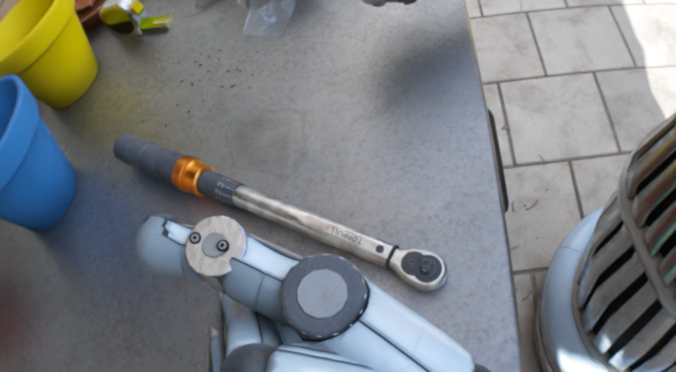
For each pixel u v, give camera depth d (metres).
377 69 0.421
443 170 0.359
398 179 0.364
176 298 0.362
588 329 0.813
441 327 0.306
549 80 1.438
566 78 1.426
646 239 0.562
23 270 0.419
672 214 0.502
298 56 0.453
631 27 1.462
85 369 0.351
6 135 0.336
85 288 0.388
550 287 0.933
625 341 0.730
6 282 0.419
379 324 0.123
